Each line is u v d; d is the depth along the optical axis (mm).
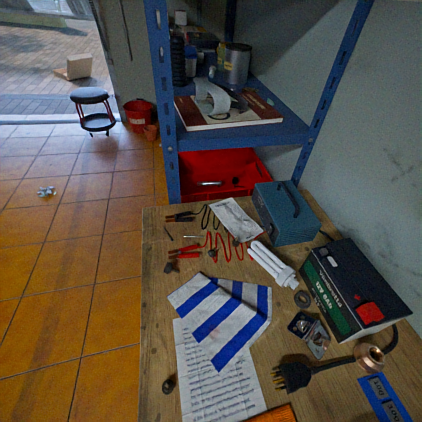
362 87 492
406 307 362
